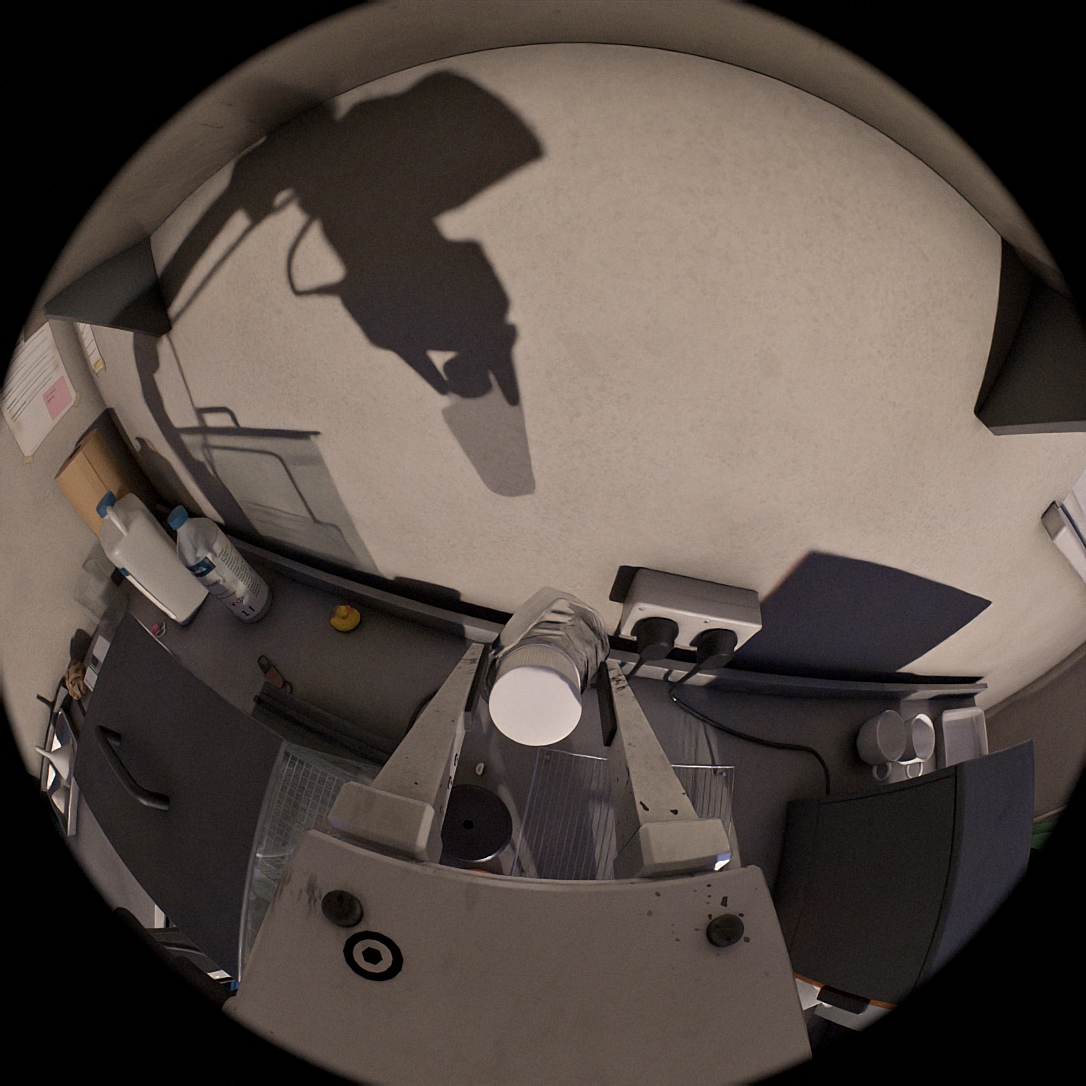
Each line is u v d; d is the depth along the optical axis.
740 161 0.083
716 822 0.055
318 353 0.217
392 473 0.312
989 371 0.088
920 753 0.317
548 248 0.146
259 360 0.225
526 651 0.106
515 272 0.160
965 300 0.070
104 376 0.236
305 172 0.097
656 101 0.067
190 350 0.212
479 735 0.413
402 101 0.069
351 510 0.376
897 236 0.073
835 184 0.070
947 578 0.232
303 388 0.247
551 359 0.201
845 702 0.437
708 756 0.401
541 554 0.358
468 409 0.242
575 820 0.349
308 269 0.159
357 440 0.287
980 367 0.092
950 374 0.111
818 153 0.060
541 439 0.251
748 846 0.312
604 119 0.081
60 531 0.227
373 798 0.052
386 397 0.245
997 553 0.177
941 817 0.105
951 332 0.092
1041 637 0.214
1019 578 0.177
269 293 0.172
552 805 0.361
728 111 0.061
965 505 0.167
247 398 0.263
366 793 0.052
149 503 0.539
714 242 0.123
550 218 0.132
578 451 0.252
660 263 0.141
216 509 0.495
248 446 0.324
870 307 0.114
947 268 0.065
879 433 0.168
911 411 0.145
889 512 0.209
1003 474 0.126
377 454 0.296
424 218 0.136
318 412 0.267
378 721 0.407
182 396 0.269
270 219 0.121
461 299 0.177
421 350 0.209
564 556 0.353
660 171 0.100
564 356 0.197
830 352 0.145
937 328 0.097
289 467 0.339
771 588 0.319
